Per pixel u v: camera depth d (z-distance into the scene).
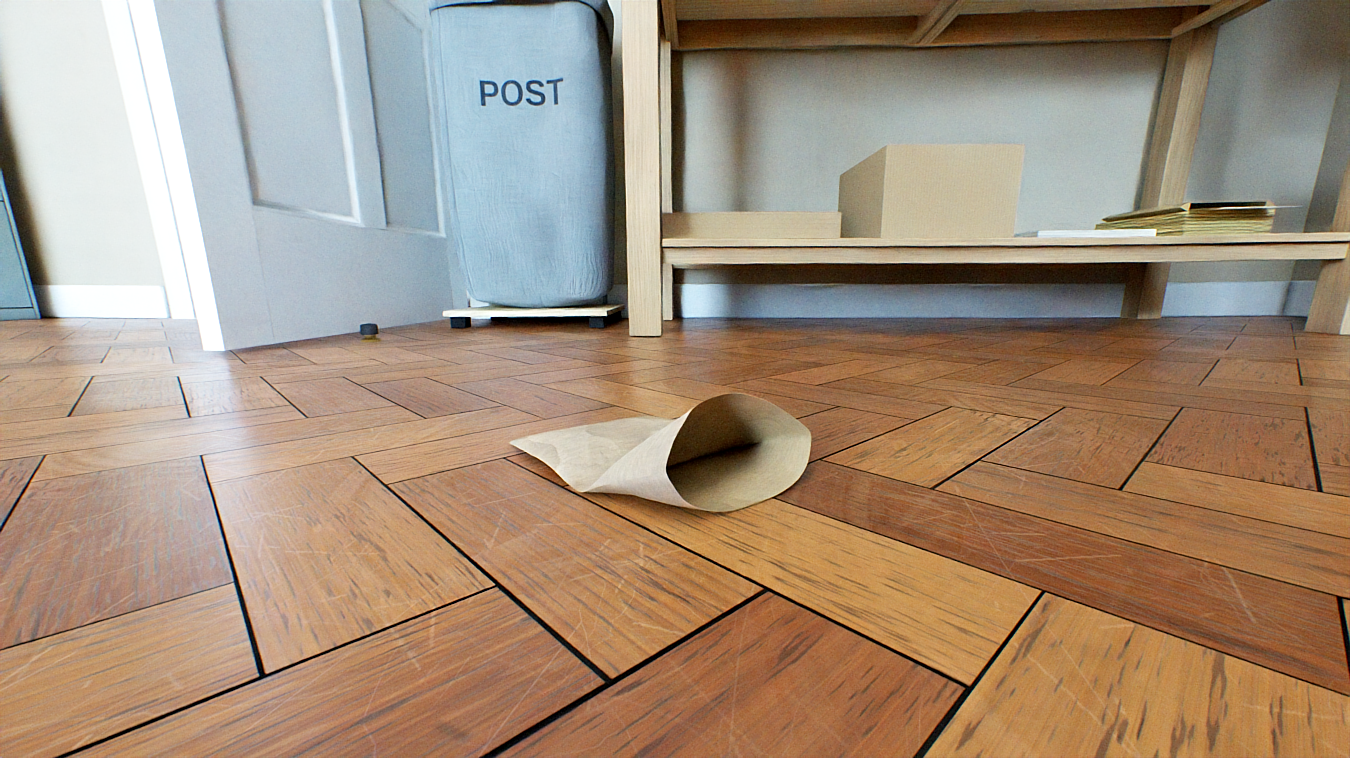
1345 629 0.194
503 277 1.419
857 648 0.181
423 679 0.167
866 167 1.317
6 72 1.692
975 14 1.527
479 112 1.308
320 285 1.126
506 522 0.277
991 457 0.375
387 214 1.370
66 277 1.822
